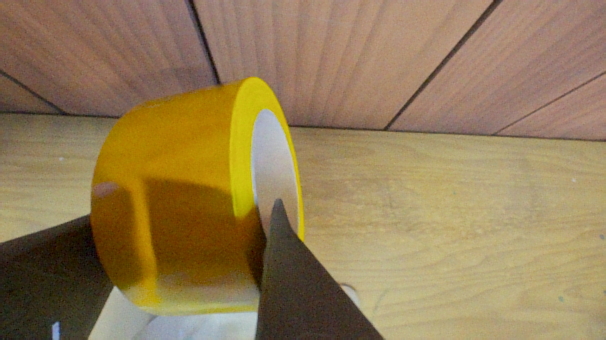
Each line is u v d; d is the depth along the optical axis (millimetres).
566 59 167
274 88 195
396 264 203
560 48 158
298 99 209
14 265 53
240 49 157
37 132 215
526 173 256
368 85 192
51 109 220
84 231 69
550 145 276
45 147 210
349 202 221
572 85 194
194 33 145
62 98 205
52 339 61
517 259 217
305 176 226
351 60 167
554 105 221
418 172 242
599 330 200
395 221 219
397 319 187
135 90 196
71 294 66
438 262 208
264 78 183
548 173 259
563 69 176
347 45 155
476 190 241
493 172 252
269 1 127
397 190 231
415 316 189
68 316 65
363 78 184
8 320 52
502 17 137
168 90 196
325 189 223
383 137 254
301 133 245
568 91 201
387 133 257
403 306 191
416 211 224
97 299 74
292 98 207
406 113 231
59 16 134
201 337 160
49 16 134
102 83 187
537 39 151
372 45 155
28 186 196
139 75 179
